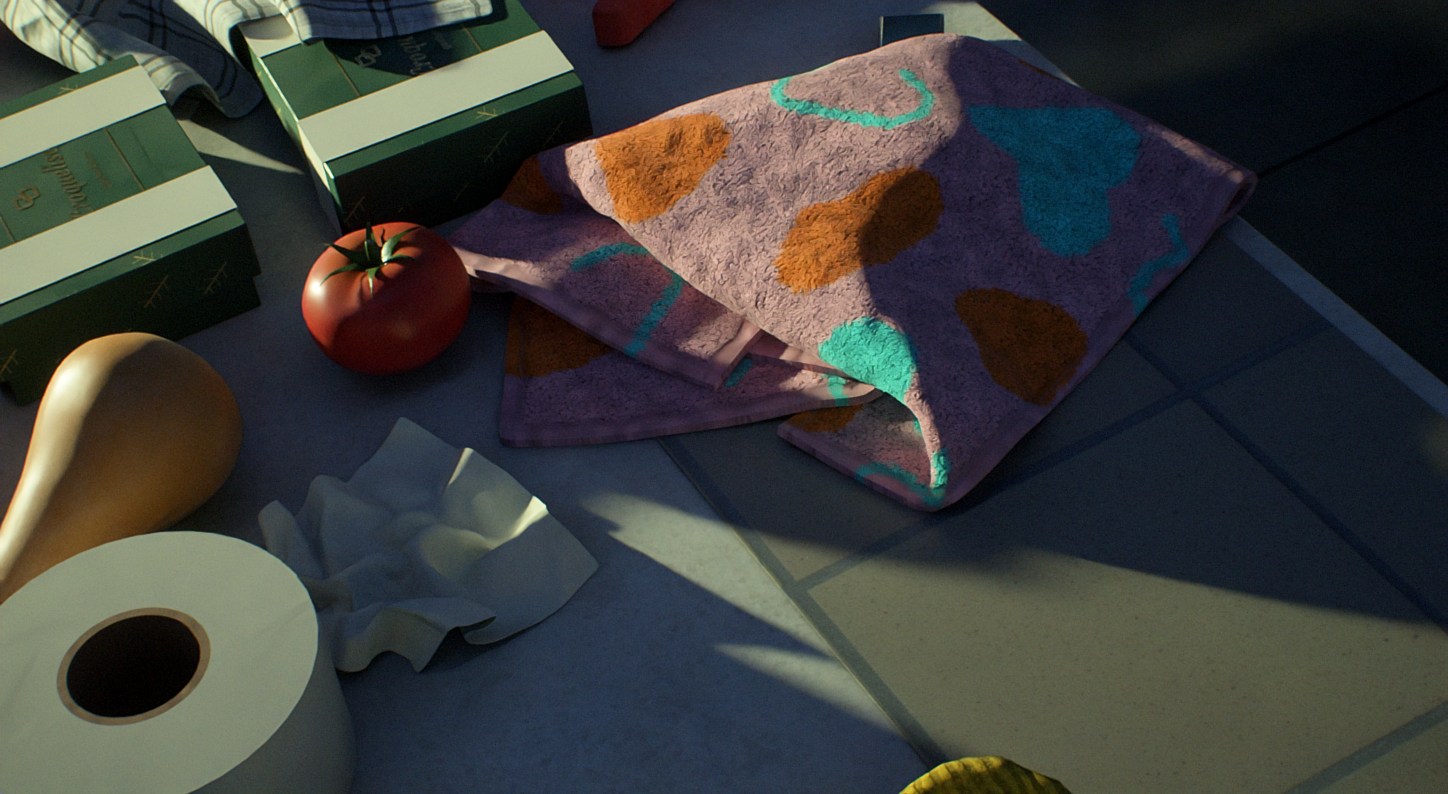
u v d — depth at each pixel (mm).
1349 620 803
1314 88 2259
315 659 770
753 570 849
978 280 908
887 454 873
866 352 867
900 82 962
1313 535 830
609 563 859
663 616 839
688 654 826
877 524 856
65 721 763
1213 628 807
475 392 927
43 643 787
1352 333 896
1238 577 821
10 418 947
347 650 829
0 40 1128
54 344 938
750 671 818
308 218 1012
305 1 1025
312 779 775
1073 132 959
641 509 875
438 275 912
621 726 808
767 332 920
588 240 944
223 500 902
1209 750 773
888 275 890
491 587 853
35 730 762
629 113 1036
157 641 799
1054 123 961
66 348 941
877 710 800
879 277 888
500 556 852
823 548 851
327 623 837
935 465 848
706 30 1071
